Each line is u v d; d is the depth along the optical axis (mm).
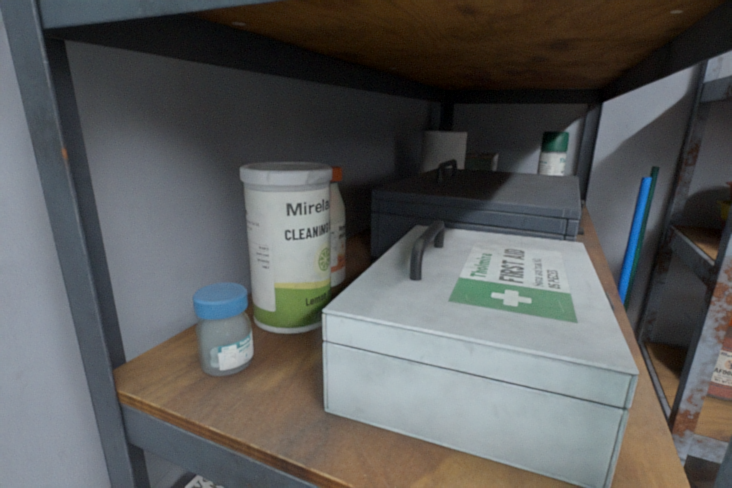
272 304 426
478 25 413
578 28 419
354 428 302
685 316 1217
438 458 276
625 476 264
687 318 1216
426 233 368
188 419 309
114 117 391
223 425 302
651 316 1246
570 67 714
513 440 264
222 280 558
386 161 1057
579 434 246
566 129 1213
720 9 323
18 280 336
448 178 746
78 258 304
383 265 381
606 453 244
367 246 735
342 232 548
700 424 913
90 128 372
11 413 345
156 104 430
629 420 314
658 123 1118
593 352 242
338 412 314
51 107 269
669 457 280
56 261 361
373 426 304
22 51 265
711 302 794
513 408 258
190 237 496
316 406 324
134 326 442
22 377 349
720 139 1073
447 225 578
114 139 394
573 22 394
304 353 397
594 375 233
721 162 1085
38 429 366
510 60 644
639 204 820
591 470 250
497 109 1276
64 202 292
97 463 424
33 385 357
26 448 359
